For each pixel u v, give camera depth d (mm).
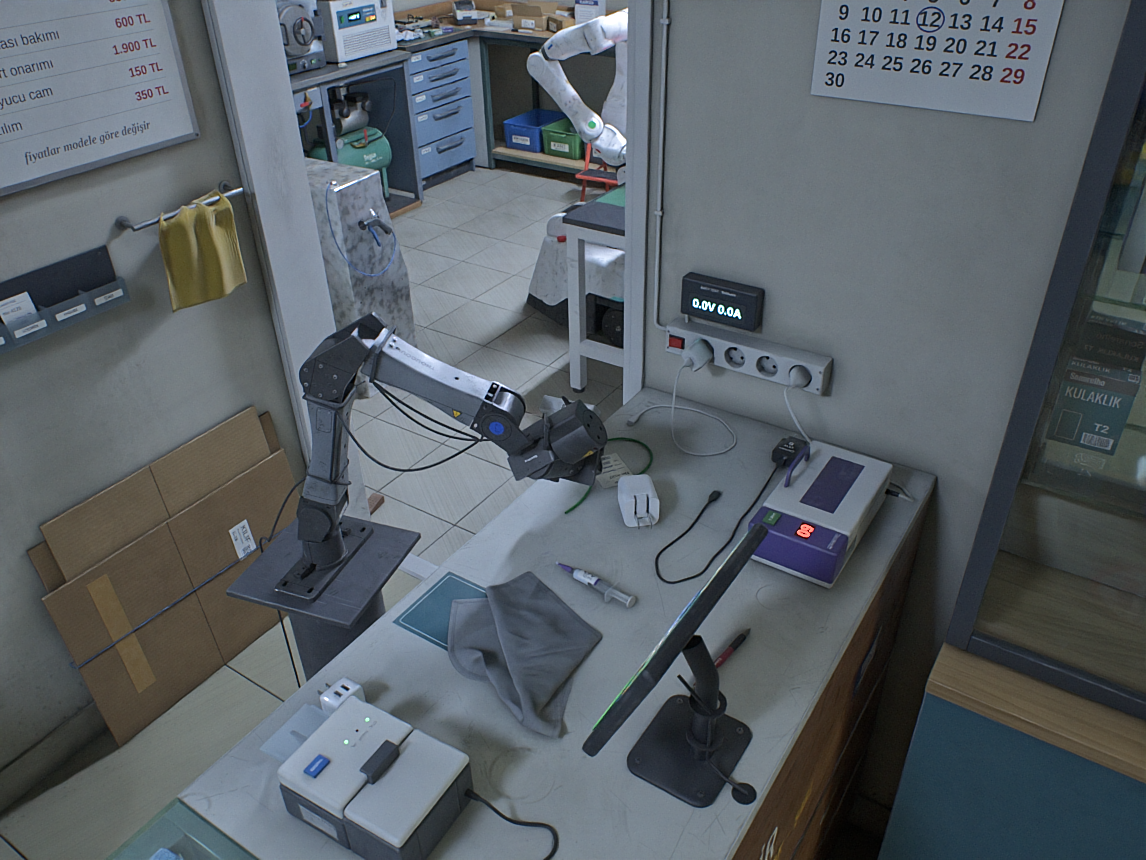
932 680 1252
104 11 1750
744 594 1271
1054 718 1195
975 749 1272
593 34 3203
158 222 1926
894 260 1365
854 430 1543
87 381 1956
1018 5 1121
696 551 1348
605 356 3393
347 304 3362
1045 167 1193
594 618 1237
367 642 1208
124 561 2122
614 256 3732
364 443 3301
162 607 2232
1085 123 1145
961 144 1237
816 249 1426
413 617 1244
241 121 2043
